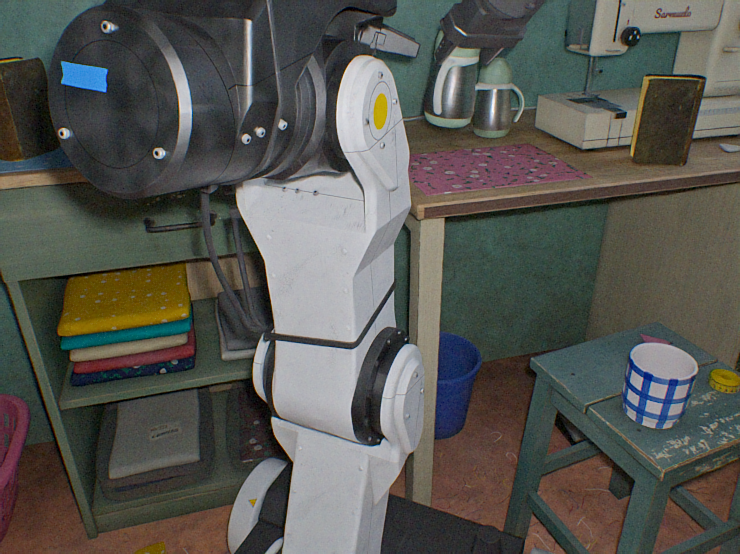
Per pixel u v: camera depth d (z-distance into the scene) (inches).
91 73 14.42
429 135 50.42
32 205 37.41
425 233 39.45
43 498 54.93
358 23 22.36
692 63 48.47
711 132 47.72
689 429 36.48
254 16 14.76
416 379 28.50
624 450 37.18
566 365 42.25
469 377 57.34
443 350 64.52
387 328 28.66
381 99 20.22
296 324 26.62
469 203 37.25
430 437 47.69
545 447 45.73
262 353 29.17
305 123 18.29
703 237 54.70
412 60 54.35
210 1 15.37
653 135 42.06
